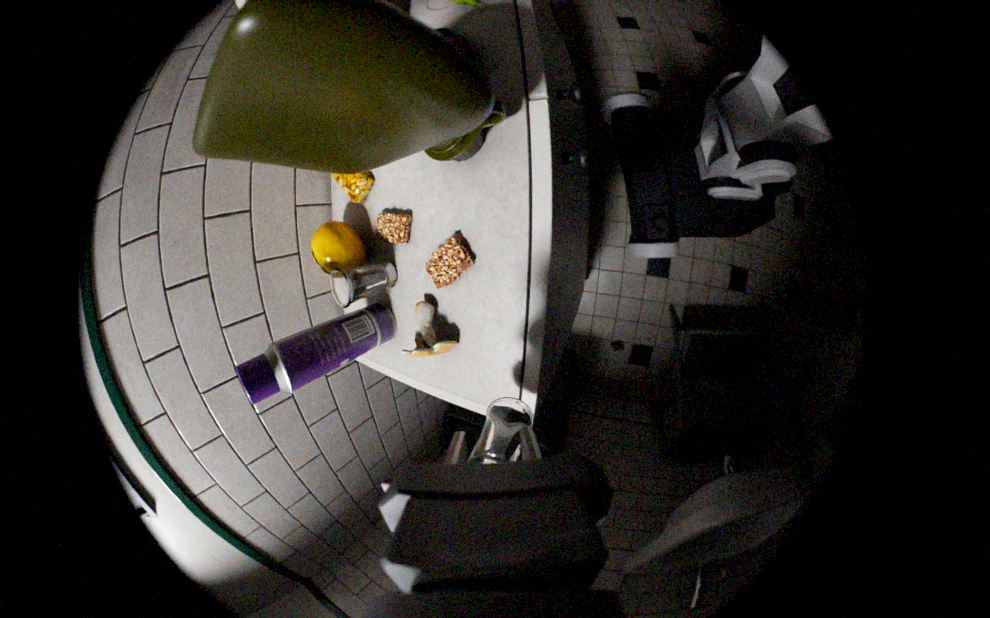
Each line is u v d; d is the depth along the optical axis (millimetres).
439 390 317
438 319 280
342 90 60
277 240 273
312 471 336
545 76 149
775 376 500
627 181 636
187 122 79
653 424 797
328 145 104
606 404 980
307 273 329
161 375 111
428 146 146
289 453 298
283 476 277
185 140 91
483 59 162
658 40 382
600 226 861
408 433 607
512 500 81
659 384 881
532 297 219
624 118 526
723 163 254
